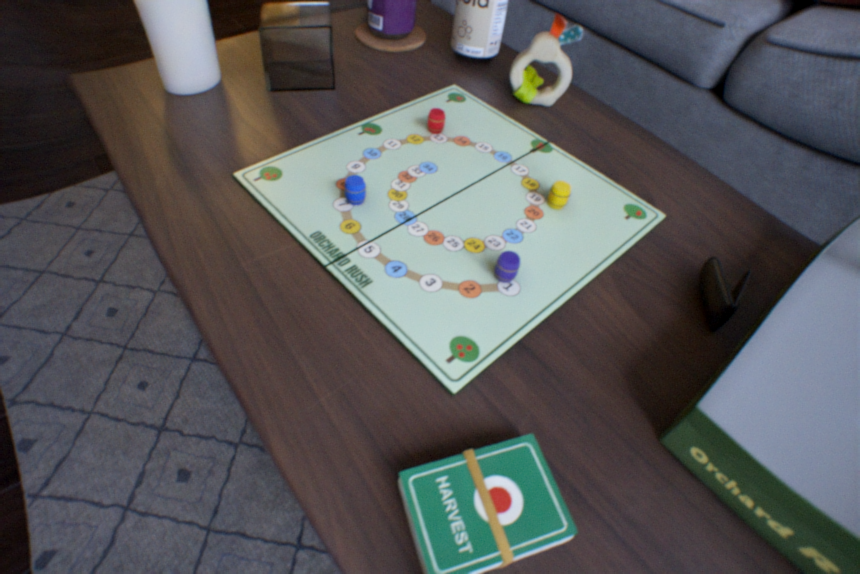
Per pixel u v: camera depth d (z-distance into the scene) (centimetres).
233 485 68.7
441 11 75.0
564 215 45.4
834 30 81.8
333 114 53.4
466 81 60.7
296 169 46.3
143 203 42.3
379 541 27.0
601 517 28.8
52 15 155.1
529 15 124.6
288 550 64.0
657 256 43.6
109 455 69.2
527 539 26.1
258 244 40.3
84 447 69.5
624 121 58.2
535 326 37.0
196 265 38.3
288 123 51.6
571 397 33.8
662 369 35.9
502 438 31.5
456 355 34.7
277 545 64.3
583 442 31.8
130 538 62.5
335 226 41.9
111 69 56.9
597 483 30.1
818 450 32.3
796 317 40.1
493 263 40.7
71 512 63.9
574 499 29.4
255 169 45.8
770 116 88.5
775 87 85.3
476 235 42.7
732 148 98.5
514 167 49.5
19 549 62.1
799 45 81.8
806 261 43.1
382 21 62.7
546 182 48.4
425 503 26.9
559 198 44.7
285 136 50.1
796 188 91.8
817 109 82.5
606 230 44.6
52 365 77.3
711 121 99.6
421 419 31.8
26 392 74.0
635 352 36.7
